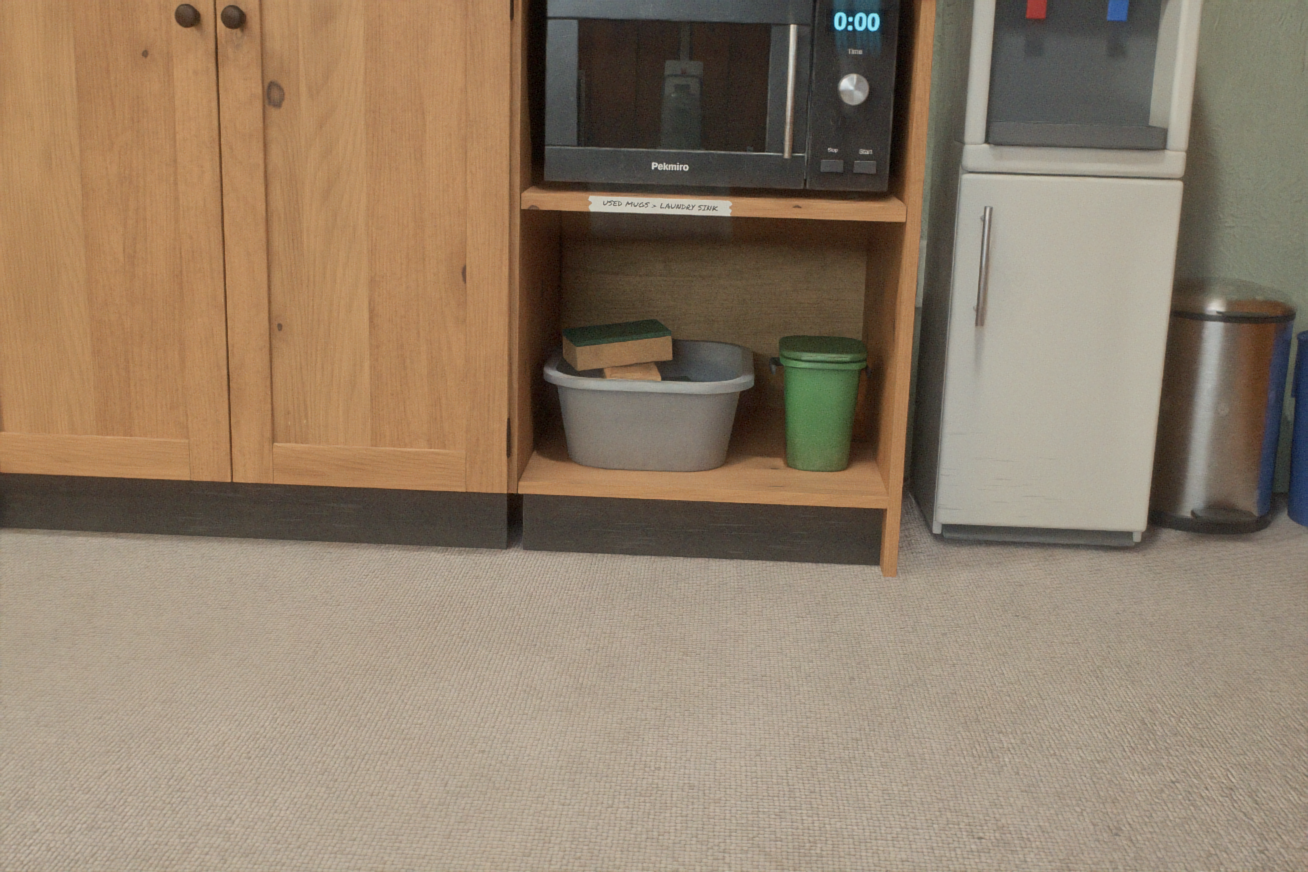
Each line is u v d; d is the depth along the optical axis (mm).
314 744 1607
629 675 1811
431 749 1603
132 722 1646
